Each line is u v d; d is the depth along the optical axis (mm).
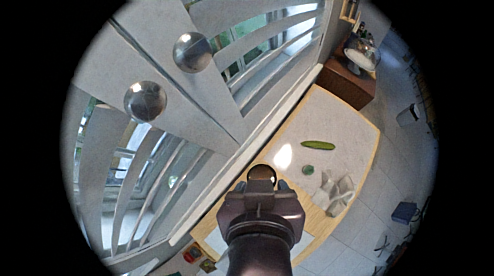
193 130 143
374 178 872
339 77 534
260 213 81
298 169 467
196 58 59
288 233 70
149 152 111
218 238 427
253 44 126
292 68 262
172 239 327
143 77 55
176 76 79
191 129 139
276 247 53
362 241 662
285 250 53
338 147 449
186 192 235
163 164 380
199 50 56
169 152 376
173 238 328
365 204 822
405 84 901
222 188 354
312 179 441
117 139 72
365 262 488
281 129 535
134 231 114
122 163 1972
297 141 502
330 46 426
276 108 366
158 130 97
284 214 85
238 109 201
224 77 1180
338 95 658
